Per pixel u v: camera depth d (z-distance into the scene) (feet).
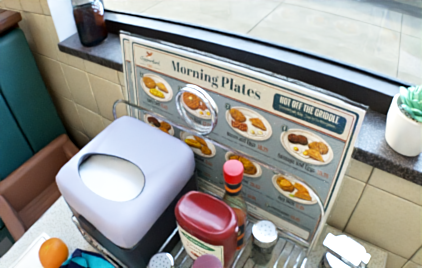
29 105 2.976
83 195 1.330
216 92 1.526
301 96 1.266
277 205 1.630
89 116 3.180
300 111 1.300
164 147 1.533
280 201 1.604
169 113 1.805
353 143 1.215
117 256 1.482
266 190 1.628
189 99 1.657
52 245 1.665
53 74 3.141
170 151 1.510
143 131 1.629
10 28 2.674
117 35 2.563
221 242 1.157
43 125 3.202
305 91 1.244
